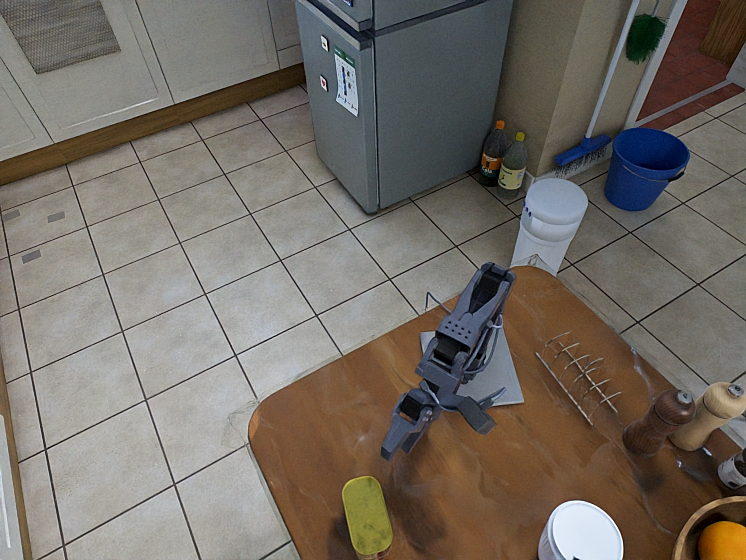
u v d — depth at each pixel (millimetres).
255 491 1546
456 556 749
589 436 852
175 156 2595
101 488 1570
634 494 793
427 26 1714
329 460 844
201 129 2733
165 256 2165
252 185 2431
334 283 2038
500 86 2192
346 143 2080
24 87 2225
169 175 2502
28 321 1979
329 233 2213
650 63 2088
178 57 2479
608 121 2248
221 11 2439
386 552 717
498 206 2276
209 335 1906
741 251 2060
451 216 2249
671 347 1799
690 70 2908
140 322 1957
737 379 1715
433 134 2087
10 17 2032
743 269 2002
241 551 1445
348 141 2052
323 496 808
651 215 2205
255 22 2558
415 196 2338
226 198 2380
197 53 2513
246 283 2056
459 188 2361
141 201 2390
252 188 2417
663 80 2855
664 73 2898
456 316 709
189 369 1819
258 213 2308
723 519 736
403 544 761
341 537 770
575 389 906
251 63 2691
